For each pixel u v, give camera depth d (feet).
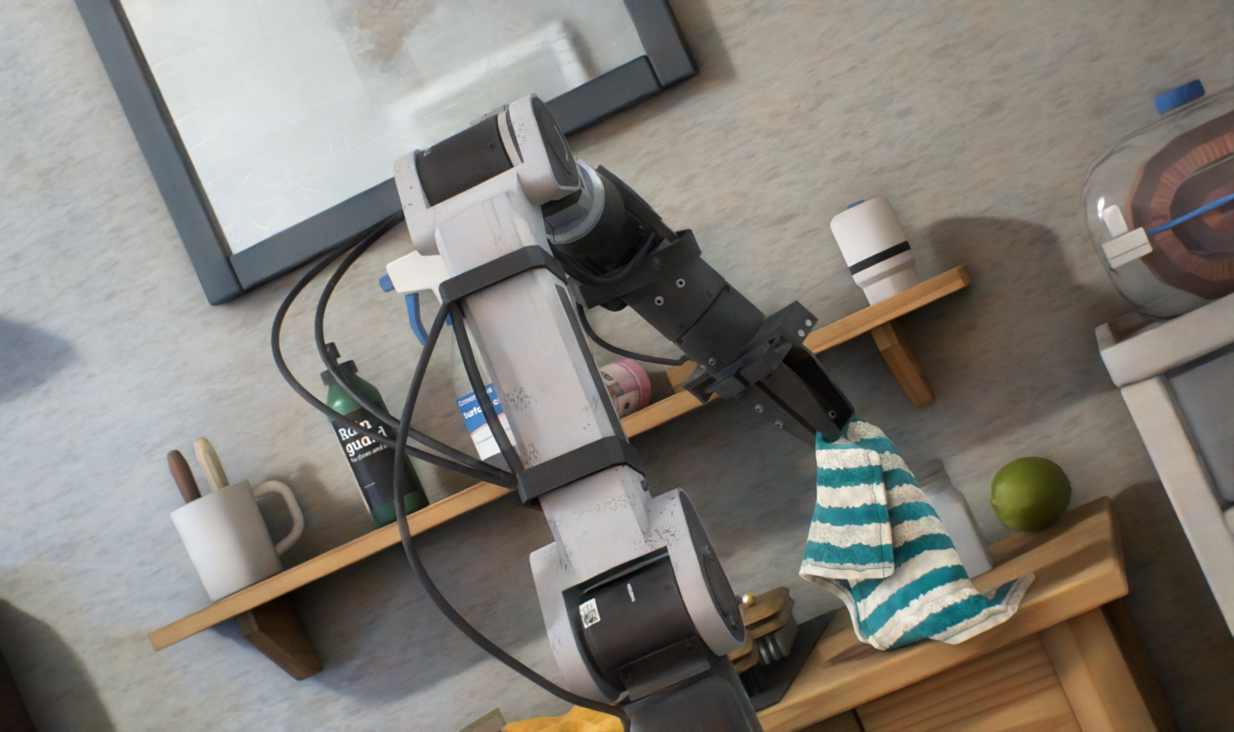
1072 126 6.338
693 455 6.598
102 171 6.908
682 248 5.037
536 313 4.006
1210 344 4.960
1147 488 6.351
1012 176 6.377
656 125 6.567
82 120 6.912
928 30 6.401
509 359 4.011
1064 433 6.387
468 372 4.016
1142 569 6.366
